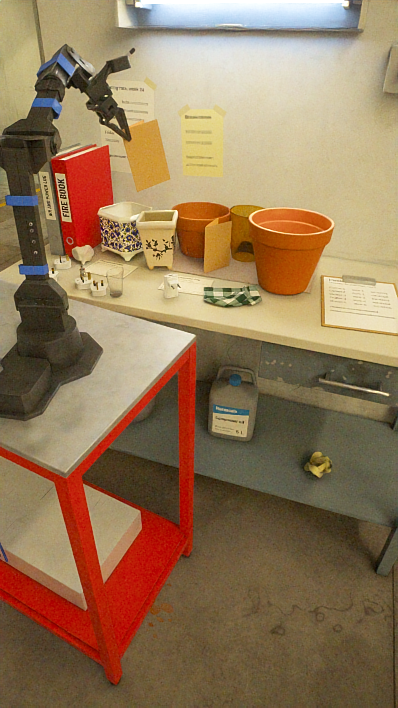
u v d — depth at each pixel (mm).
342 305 1242
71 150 1441
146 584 1354
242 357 1915
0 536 1368
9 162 754
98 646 1125
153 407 1837
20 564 1341
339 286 1341
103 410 842
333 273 1431
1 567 1388
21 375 840
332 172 1406
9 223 4505
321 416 1840
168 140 1521
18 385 815
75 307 1169
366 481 1565
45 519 1421
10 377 834
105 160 1537
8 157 749
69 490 746
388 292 1314
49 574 1272
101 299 1259
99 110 1006
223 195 1562
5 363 945
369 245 1490
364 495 1516
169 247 1368
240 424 1663
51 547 1341
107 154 1542
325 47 1237
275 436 1741
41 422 813
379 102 1265
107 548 1343
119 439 1714
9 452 780
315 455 1583
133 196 1676
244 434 1690
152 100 1465
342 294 1297
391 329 1140
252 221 1219
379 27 1174
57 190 1380
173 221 1316
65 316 917
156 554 1436
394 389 1116
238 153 1469
